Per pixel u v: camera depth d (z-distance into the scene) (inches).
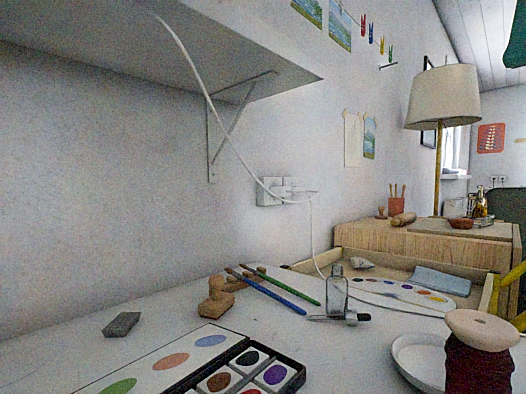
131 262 18.60
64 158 15.49
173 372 10.37
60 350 12.79
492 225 34.45
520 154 142.71
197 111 21.77
